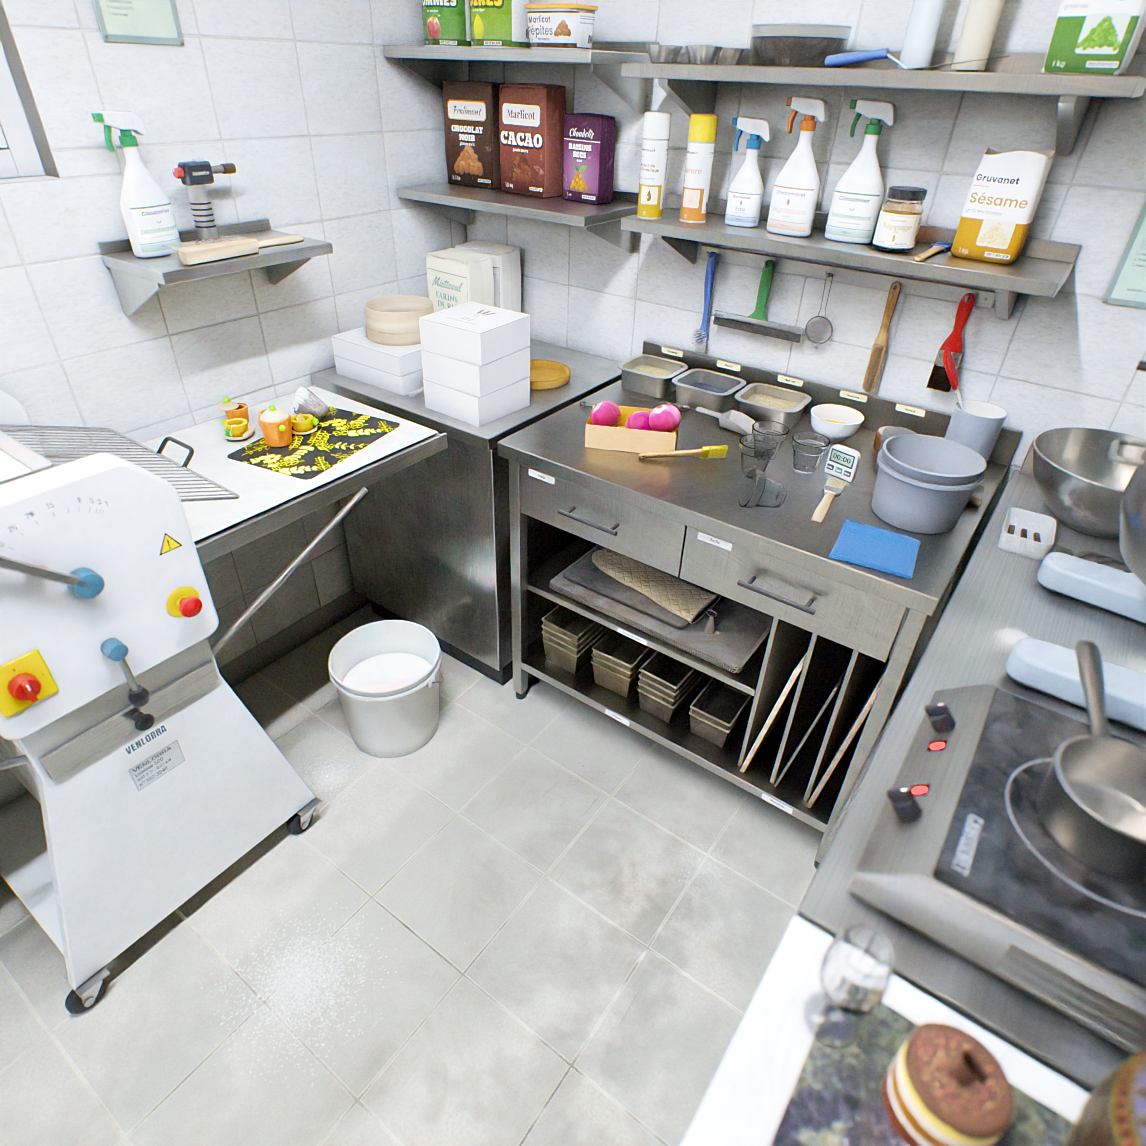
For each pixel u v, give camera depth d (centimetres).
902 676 144.6
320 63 182.9
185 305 177.4
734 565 156.8
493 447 183.1
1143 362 98.7
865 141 153.0
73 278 156.3
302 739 215.2
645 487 161.5
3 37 152.0
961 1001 73.3
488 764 209.5
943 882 73.6
